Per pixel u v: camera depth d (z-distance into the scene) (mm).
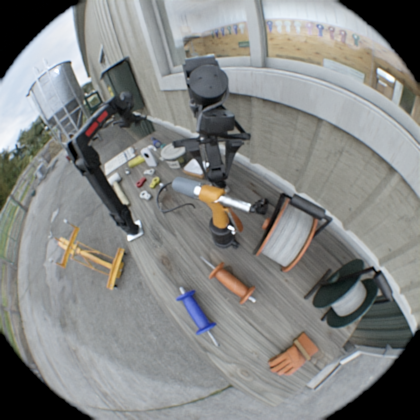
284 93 264
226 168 320
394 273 170
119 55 723
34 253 1676
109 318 1030
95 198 2162
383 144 127
